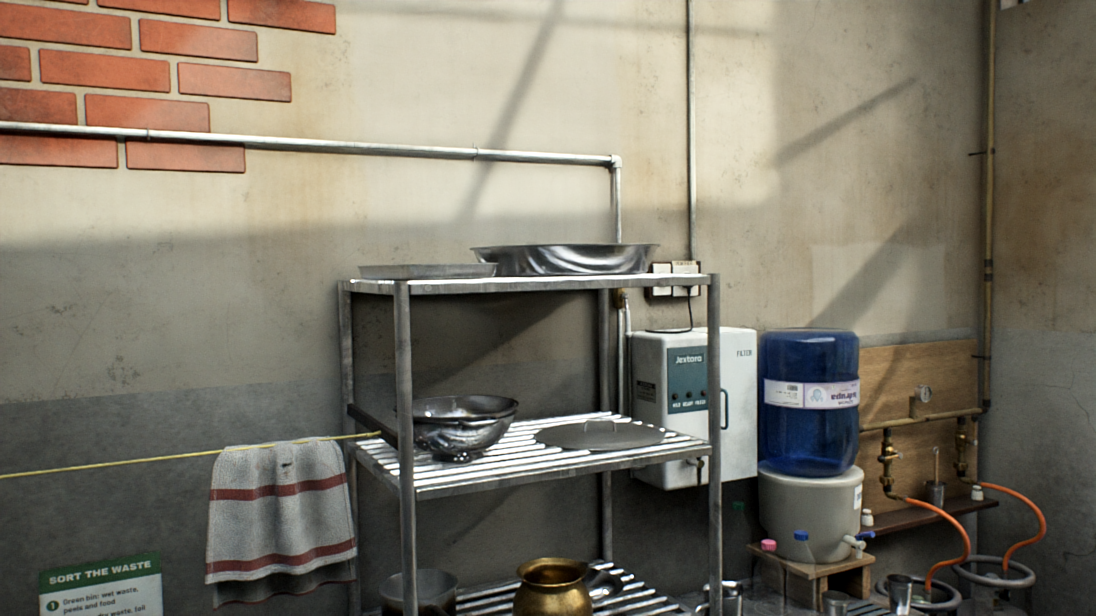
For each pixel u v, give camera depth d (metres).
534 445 1.668
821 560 2.114
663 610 1.776
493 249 1.591
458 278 1.453
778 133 2.324
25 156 1.484
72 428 1.541
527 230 1.967
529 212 1.967
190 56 1.605
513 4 1.924
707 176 2.213
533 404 1.995
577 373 2.050
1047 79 2.533
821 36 2.384
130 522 1.594
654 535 2.183
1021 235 2.628
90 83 1.527
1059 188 2.513
